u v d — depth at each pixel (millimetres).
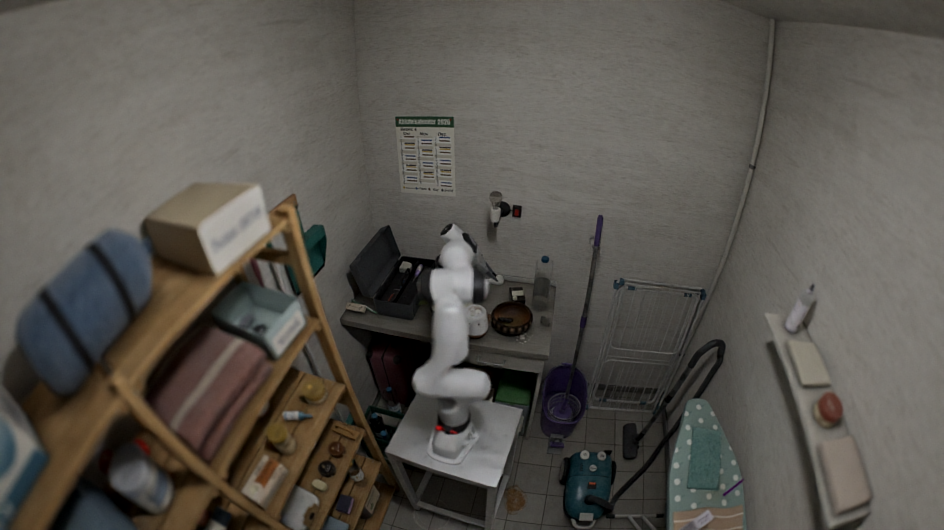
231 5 741
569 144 1624
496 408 1493
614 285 1953
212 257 621
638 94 1409
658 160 1555
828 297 802
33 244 317
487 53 1460
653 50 1273
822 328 813
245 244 716
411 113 1696
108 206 538
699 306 1888
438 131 1723
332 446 1291
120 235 454
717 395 1538
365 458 1615
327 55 1345
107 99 453
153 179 678
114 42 404
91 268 376
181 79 677
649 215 1720
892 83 393
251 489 796
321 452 1288
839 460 468
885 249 524
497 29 1385
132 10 410
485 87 1555
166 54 588
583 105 1504
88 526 217
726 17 1062
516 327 1695
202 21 662
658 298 1977
